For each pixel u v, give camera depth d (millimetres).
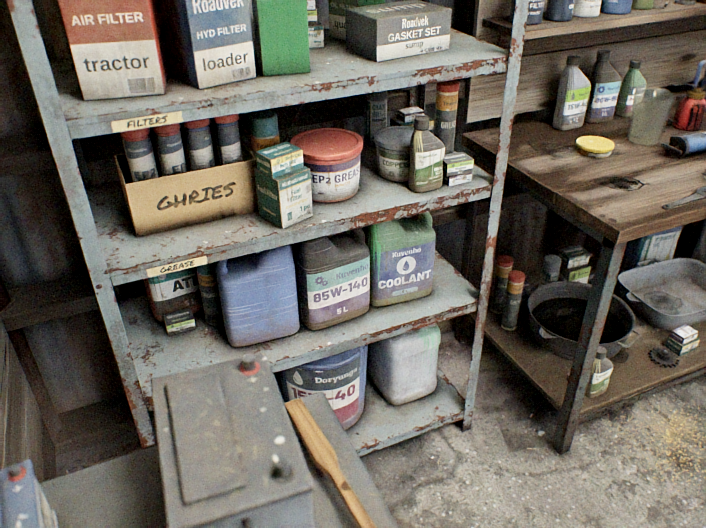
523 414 2104
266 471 750
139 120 1108
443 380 2108
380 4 1422
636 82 2023
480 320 1786
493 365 2311
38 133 1597
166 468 756
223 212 1405
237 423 815
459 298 1756
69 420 2044
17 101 1559
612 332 2137
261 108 1192
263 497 720
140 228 1338
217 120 1317
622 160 1798
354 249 1582
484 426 2063
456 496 1837
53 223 1753
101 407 2091
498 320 2268
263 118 1357
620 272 2475
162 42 1240
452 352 2373
